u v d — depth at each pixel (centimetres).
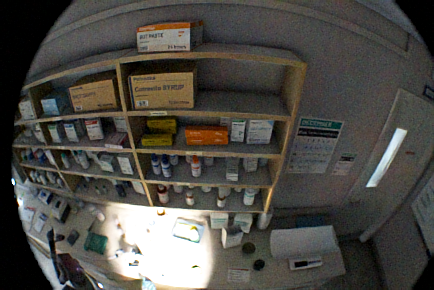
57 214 119.6
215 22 73.7
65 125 82.6
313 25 73.0
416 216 147.9
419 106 93.9
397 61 77.6
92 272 135.5
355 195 167.5
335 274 121.0
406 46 69.1
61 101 73.8
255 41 79.9
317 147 119.1
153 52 64.2
